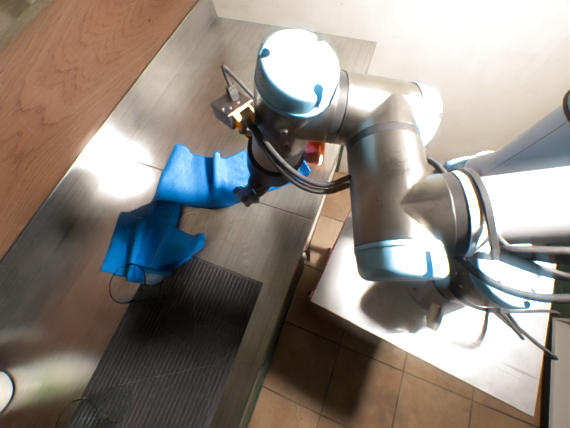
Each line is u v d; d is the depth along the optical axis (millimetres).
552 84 702
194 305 519
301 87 158
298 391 1191
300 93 158
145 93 707
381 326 453
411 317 454
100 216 625
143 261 561
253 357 478
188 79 780
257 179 318
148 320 516
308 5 756
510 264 143
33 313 548
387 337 446
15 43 425
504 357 418
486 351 424
